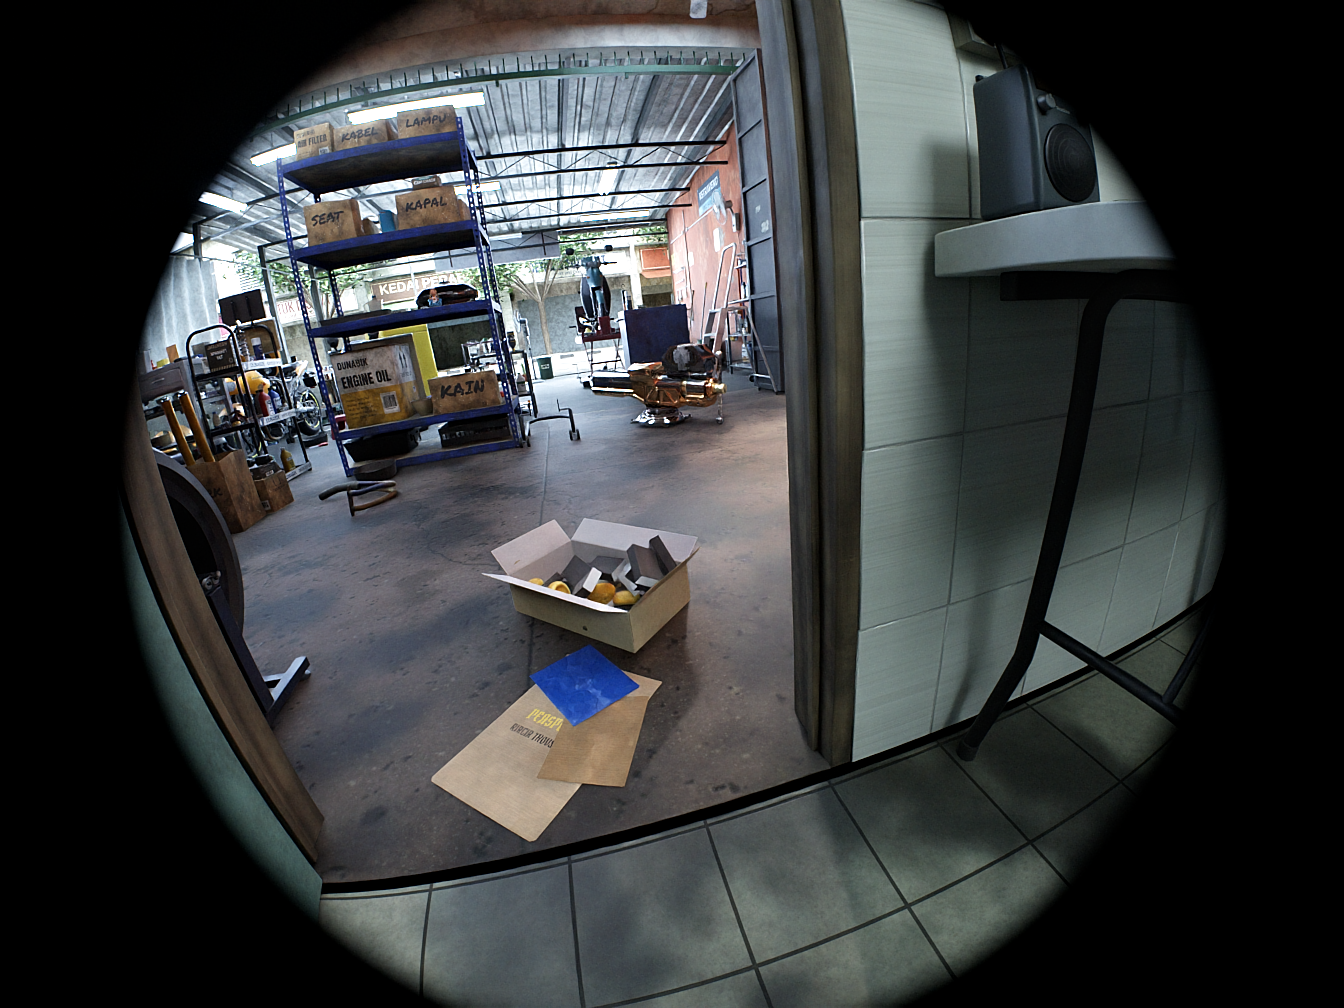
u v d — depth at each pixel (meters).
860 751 0.729
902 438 0.575
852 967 0.460
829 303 0.520
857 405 0.552
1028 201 0.374
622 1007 0.447
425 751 0.845
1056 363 0.600
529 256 9.104
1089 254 0.327
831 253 0.496
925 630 0.682
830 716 0.704
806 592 0.717
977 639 0.718
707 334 4.300
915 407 0.567
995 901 0.491
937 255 0.490
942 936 0.469
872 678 0.685
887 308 0.521
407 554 1.758
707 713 0.877
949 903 0.506
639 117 5.282
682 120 5.459
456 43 3.371
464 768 0.801
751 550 1.480
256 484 2.489
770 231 4.007
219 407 5.213
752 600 1.217
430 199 2.843
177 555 0.520
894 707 0.717
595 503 2.065
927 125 0.469
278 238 6.639
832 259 0.497
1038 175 0.358
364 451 3.327
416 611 1.347
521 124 4.989
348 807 0.727
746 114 3.955
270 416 3.142
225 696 0.556
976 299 0.544
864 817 0.643
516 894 0.587
